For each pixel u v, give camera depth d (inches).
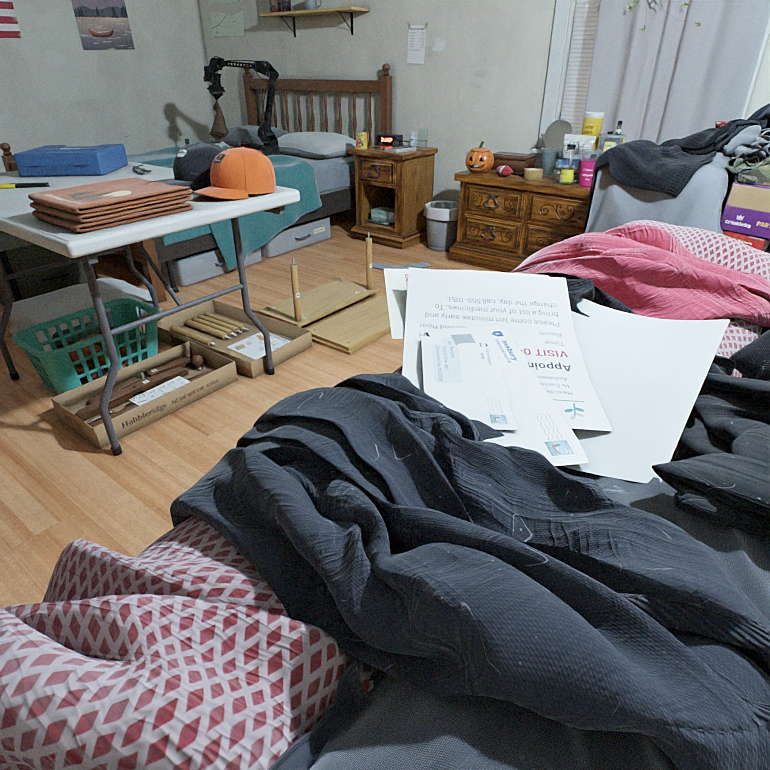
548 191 114.11
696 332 26.15
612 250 35.49
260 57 172.42
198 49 184.41
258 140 158.02
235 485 18.12
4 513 60.20
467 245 132.64
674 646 10.77
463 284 28.95
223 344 96.02
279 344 95.91
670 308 34.35
